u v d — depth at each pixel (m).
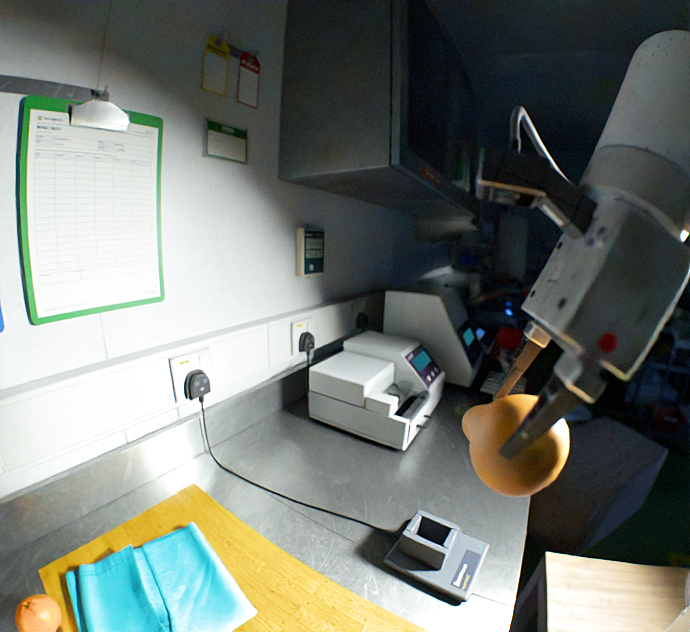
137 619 0.249
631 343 0.113
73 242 0.366
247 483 0.538
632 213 0.105
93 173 0.369
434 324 0.959
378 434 0.664
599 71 1.417
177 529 0.410
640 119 0.114
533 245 6.951
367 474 0.580
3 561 0.254
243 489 0.521
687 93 0.093
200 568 0.342
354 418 0.692
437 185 0.774
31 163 0.289
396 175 0.644
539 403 0.146
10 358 0.313
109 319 0.444
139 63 0.381
